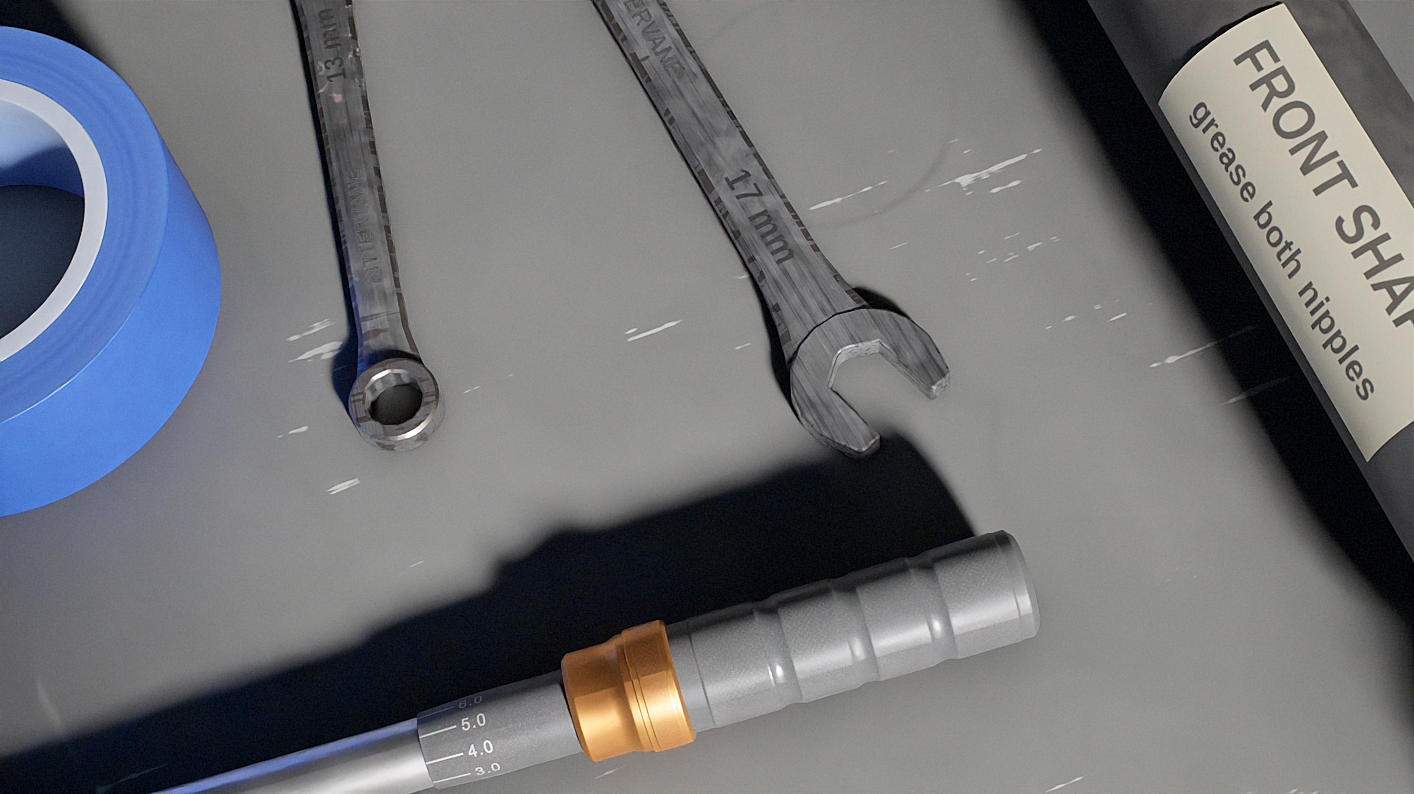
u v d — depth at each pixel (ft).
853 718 1.639
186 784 1.606
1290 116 1.574
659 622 1.601
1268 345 1.743
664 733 1.573
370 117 1.891
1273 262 1.578
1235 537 1.676
